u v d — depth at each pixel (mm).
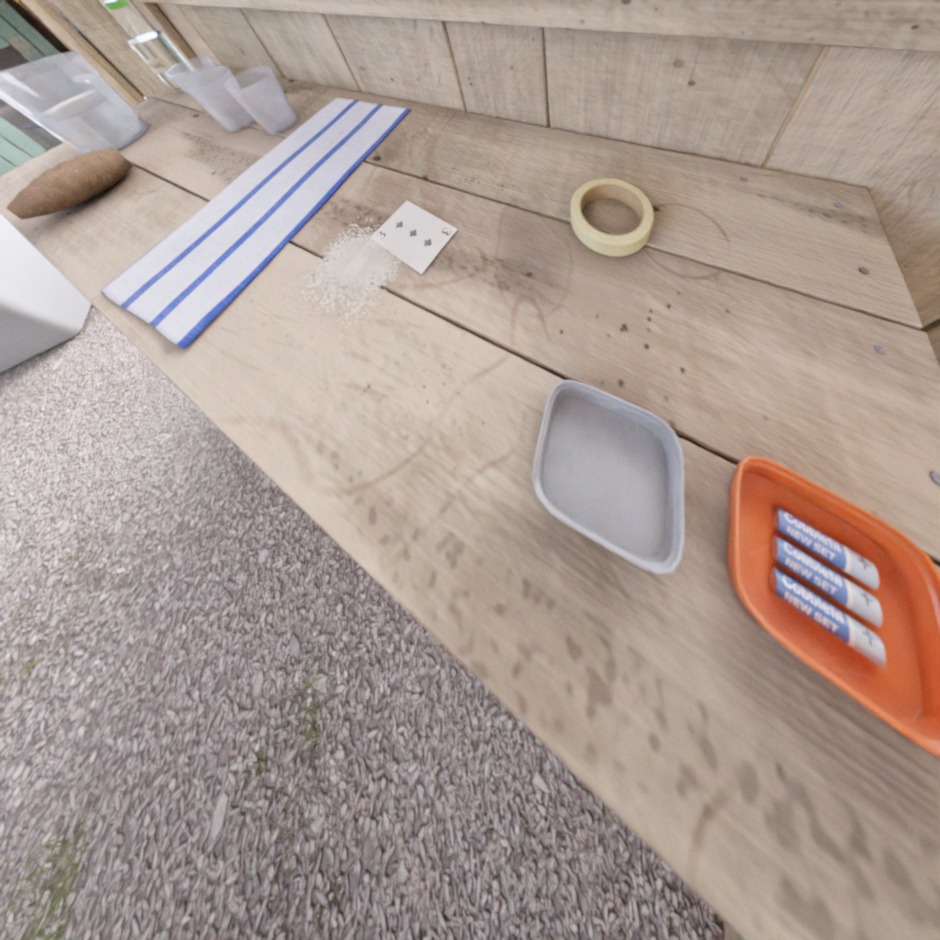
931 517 214
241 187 533
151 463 954
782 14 299
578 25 386
